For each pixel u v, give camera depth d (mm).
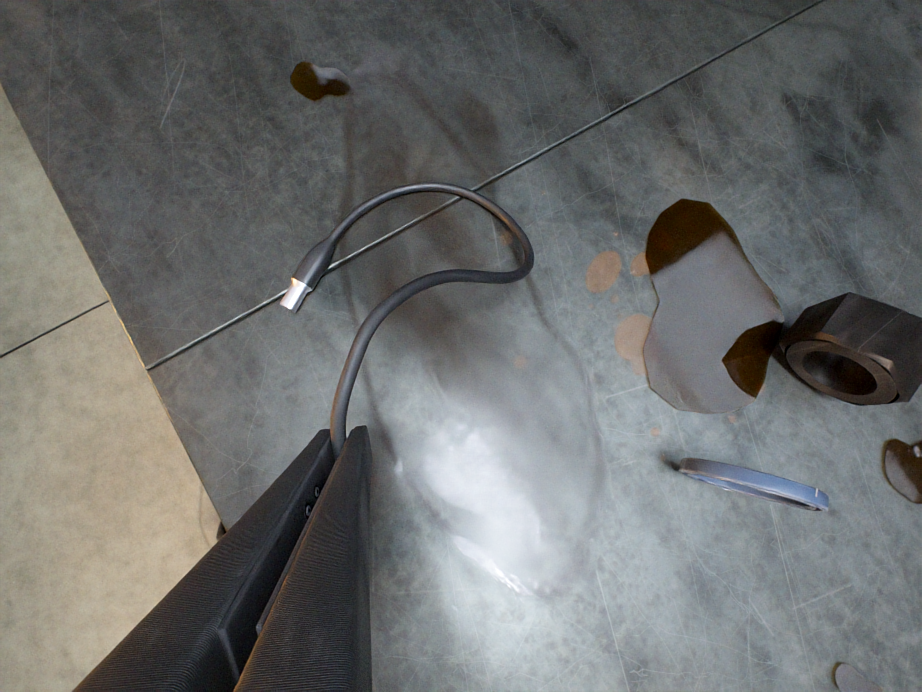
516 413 236
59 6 272
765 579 226
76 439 1006
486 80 273
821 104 279
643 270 254
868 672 220
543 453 233
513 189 261
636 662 217
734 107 277
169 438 1014
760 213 264
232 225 250
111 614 944
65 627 936
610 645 218
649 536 228
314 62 271
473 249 253
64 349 1042
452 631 216
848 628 223
